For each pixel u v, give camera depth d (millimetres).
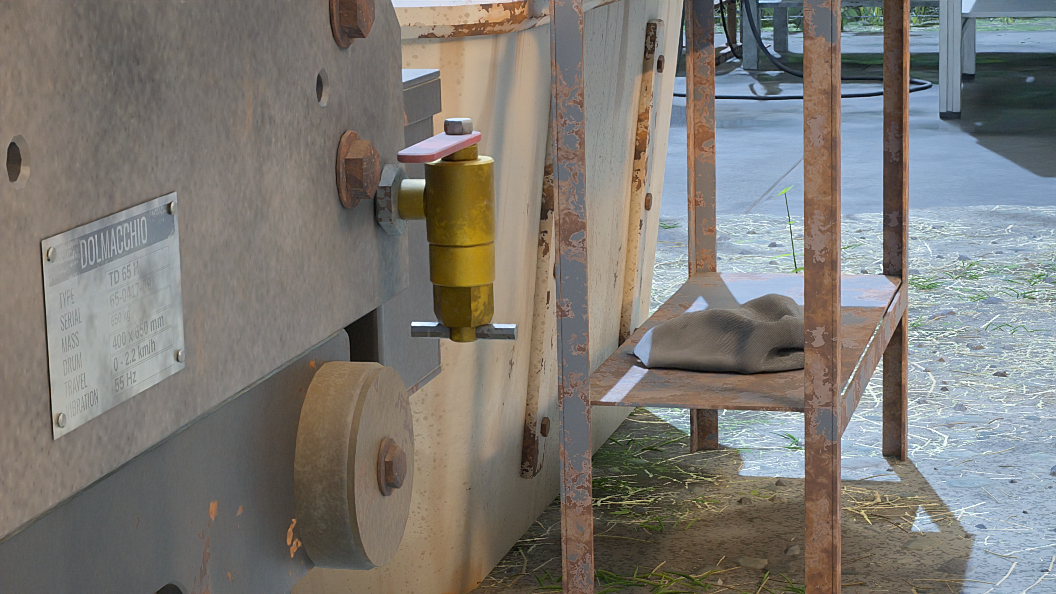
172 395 738
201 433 802
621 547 2115
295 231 844
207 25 760
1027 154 4657
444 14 1778
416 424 1901
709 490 2295
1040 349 2894
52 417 656
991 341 2948
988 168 4471
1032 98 5646
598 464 2403
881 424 2540
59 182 657
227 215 780
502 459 2017
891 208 2362
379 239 939
